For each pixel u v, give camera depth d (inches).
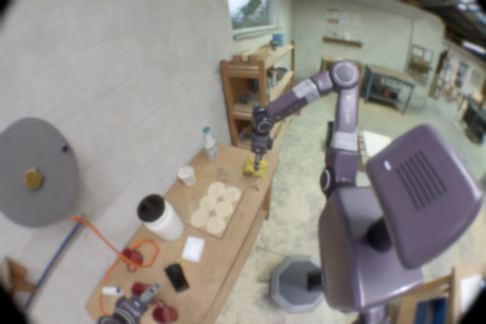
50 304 8.86
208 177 42.73
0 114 6.13
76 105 17.72
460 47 114.34
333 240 12.98
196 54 40.49
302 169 85.51
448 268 25.72
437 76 92.60
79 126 18.96
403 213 5.16
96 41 17.30
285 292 37.45
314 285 34.21
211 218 33.20
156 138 35.66
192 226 32.30
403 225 4.89
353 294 7.58
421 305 18.27
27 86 9.37
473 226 29.54
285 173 84.88
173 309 18.97
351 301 7.40
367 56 127.69
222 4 42.76
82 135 19.74
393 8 82.19
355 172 17.00
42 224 10.04
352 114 16.67
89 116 20.32
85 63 17.05
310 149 96.04
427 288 17.55
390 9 84.65
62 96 15.12
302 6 124.75
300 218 65.52
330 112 125.45
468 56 103.31
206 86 48.28
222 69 50.57
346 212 12.34
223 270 25.53
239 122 72.80
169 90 35.86
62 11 9.78
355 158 16.83
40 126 9.94
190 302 20.91
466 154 65.70
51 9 8.01
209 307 20.35
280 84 77.64
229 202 35.87
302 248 55.74
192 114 45.62
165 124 37.33
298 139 103.90
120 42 21.36
